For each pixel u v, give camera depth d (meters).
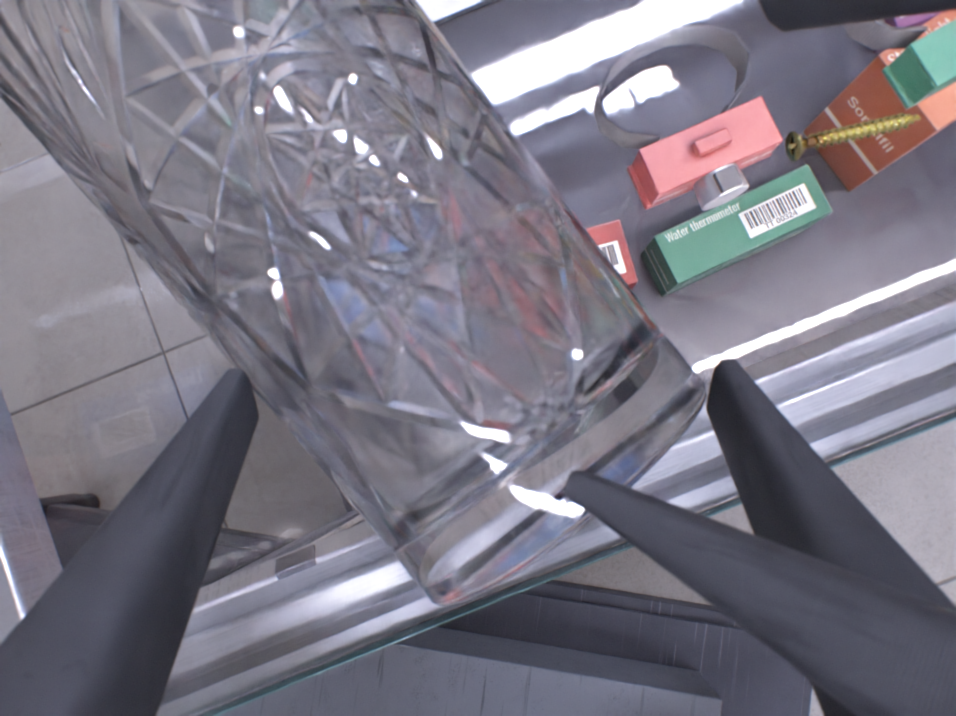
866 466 1.102
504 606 0.965
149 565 0.094
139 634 0.089
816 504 0.099
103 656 0.084
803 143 0.183
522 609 0.964
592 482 0.086
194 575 0.106
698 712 0.846
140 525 0.099
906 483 1.097
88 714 0.079
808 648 0.065
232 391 0.125
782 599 0.067
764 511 0.108
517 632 0.962
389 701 0.864
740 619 0.070
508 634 0.962
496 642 0.935
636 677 0.878
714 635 0.949
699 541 0.074
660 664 0.947
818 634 0.064
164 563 0.097
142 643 0.090
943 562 1.085
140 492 0.104
